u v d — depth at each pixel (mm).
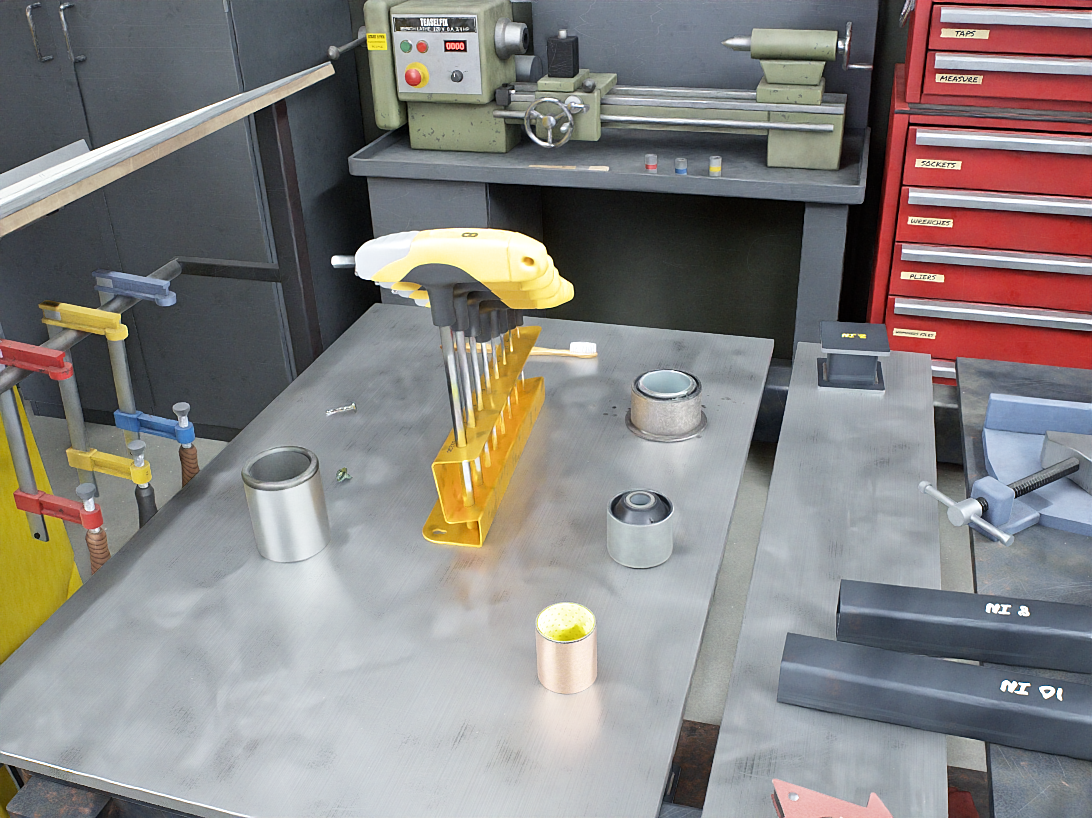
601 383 1170
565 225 2913
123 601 866
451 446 899
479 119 2478
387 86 2444
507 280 796
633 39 2556
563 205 2886
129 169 912
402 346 1269
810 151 2297
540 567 889
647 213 2829
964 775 1453
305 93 2606
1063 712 673
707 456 1031
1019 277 2151
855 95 2473
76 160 1206
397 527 946
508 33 2387
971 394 1120
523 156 2479
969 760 1837
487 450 970
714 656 2096
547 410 1121
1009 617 755
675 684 764
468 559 902
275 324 2621
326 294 2835
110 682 782
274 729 737
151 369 2813
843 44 2212
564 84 2309
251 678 783
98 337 2812
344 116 2816
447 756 712
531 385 1111
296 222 1332
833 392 1134
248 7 2322
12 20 2407
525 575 880
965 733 702
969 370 1167
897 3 2402
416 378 1195
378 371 1214
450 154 2517
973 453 1018
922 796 667
